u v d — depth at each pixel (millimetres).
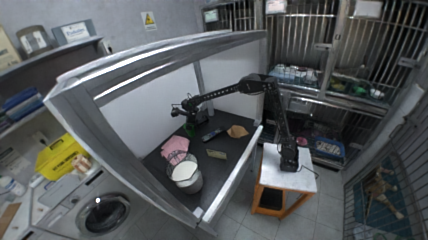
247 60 792
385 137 696
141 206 1120
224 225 1051
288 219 1003
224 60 886
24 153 582
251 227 1007
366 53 927
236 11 1433
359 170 920
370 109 726
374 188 838
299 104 1037
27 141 599
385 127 718
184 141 913
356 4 464
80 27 652
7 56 352
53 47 576
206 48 287
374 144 811
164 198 296
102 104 139
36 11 457
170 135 1013
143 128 794
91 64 249
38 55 460
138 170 208
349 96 767
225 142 888
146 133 822
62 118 103
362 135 953
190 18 1701
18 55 416
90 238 668
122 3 948
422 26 343
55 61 679
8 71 345
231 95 1041
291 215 1025
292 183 602
